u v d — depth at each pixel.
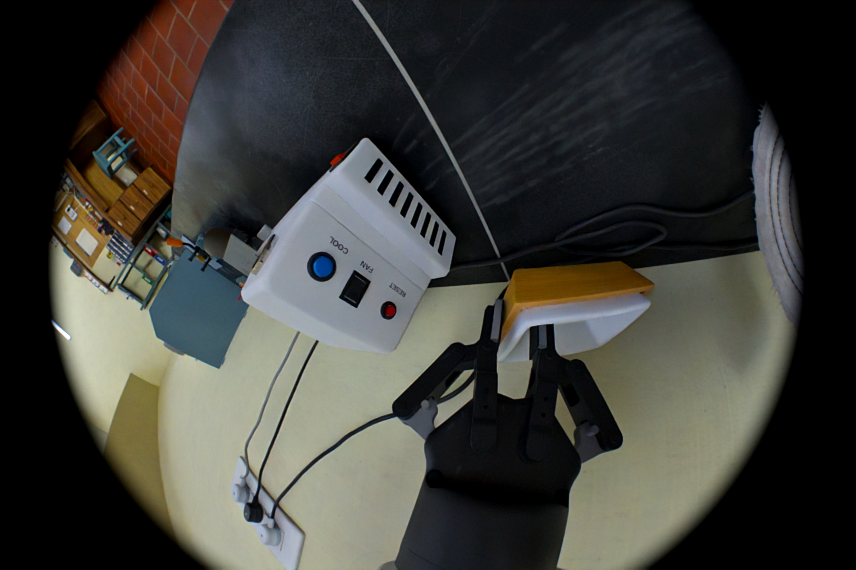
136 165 1.410
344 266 0.162
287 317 0.177
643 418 0.140
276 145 0.200
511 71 0.115
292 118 0.171
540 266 0.270
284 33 0.106
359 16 0.098
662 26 0.051
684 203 0.138
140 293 1.513
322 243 0.150
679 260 0.190
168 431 0.692
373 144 0.167
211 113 0.167
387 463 0.235
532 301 0.133
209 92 0.145
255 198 0.282
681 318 0.165
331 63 0.128
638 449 0.126
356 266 0.169
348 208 0.164
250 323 0.704
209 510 0.264
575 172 0.160
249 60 0.122
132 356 1.286
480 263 0.285
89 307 0.882
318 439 0.300
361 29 0.106
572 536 0.103
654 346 0.170
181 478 0.394
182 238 0.517
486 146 0.165
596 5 0.062
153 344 1.561
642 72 0.082
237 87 0.143
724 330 0.124
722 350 0.117
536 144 0.152
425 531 0.058
